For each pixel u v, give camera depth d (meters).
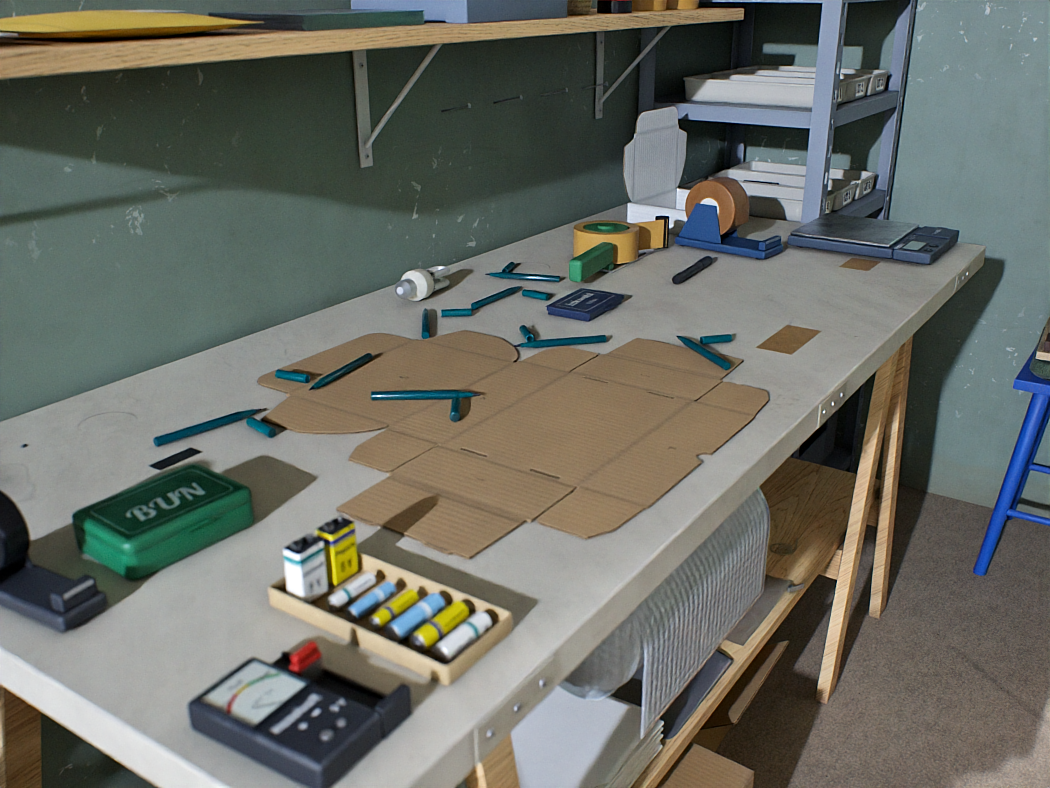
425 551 0.822
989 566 2.213
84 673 0.679
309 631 0.721
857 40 2.291
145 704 0.649
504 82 1.704
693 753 1.341
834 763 1.658
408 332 1.335
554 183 1.898
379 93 1.463
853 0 1.851
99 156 1.121
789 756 1.674
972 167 2.239
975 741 1.705
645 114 1.854
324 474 0.951
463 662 0.673
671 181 1.986
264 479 0.942
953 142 2.245
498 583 0.778
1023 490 2.400
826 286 1.527
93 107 1.103
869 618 2.034
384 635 0.714
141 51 0.873
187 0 1.171
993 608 2.065
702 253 1.715
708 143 2.419
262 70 1.281
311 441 1.019
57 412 1.091
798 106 1.945
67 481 0.940
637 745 1.203
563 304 1.404
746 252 1.679
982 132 2.205
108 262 1.158
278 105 1.315
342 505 0.889
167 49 0.893
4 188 1.041
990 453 2.416
